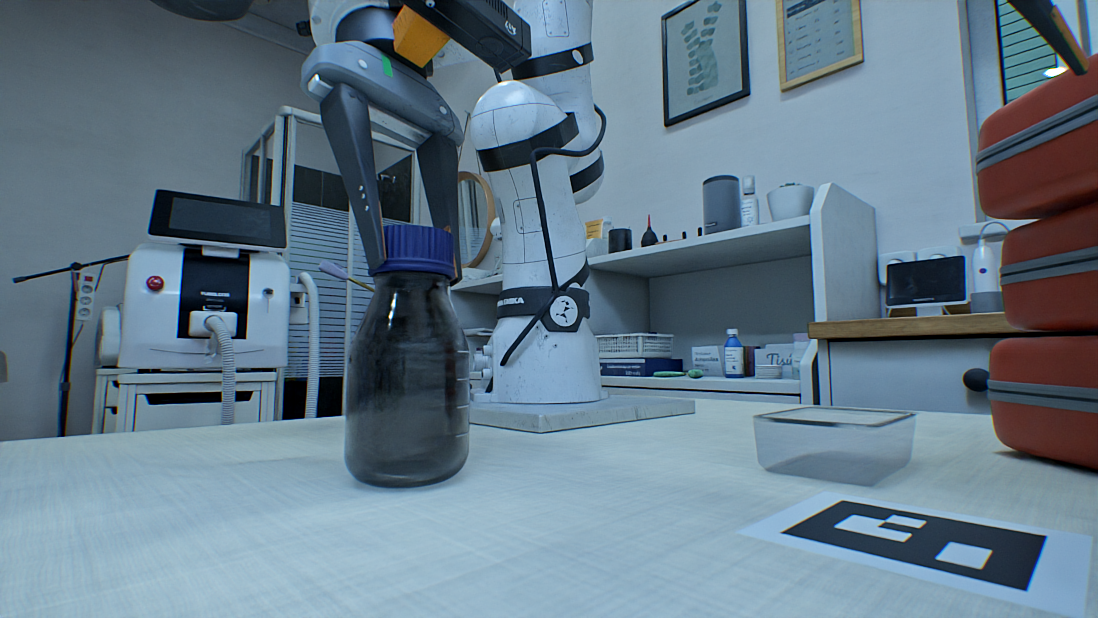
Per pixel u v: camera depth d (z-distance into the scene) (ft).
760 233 3.794
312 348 4.794
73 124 8.671
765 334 4.856
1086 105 0.988
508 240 2.181
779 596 0.496
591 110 2.359
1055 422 1.076
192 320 4.507
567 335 2.092
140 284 4.434
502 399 2.057
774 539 0.652
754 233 3.818
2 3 8.209
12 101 8.202
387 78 1.093
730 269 5.156
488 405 1.950
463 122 9.111
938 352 2.699
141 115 9.298
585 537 0.662
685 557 0.595
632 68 6.355
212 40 10.141
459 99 9.259
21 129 8.247
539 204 1.977
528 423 1.630
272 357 4.939
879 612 0.464
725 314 5.164
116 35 9.143
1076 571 0.552
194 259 4.745
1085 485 0.931
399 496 0.864
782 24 4.949
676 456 1.219
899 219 4.191
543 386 2.019
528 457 1.210
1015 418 1.176
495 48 1.149
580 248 2.194
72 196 8.595
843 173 4.521
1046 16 0.886
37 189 8.319
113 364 7.531
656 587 0.516
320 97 1.048
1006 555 0.596
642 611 0.467
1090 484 0.939
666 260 4.814
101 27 9.012
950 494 0.871
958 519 0.732
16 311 8.058
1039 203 1.151
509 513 0.767
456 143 1.266
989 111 4.116
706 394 3.696
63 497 0.862
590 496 0.862
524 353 2.068
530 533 0.678
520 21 1.172
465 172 8.542
